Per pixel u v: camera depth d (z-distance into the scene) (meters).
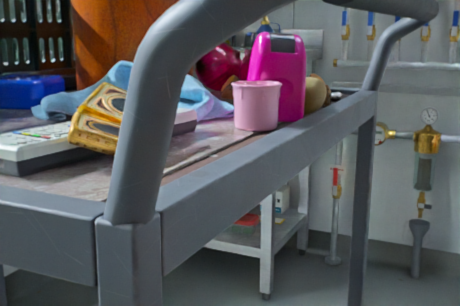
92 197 0.317
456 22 1.920
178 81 0.242
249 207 0.391
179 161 0.405
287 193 2.389
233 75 0.815
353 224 0.893
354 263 0.906
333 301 2.002
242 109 0.524
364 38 2.168
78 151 0.396
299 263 2.324
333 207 2.282
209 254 2.408
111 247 0.264
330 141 0.596
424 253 2.241
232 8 0.217
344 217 2.357
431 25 2.056
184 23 0.223
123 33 0.727
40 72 0.789
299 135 0.487
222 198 0.346
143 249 0.265
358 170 0.871
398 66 2.057
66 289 2.074
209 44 0.229
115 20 0.723
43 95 0.651
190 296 2.029
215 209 0.338
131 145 0.247
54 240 0.280
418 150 2.065
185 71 0.242
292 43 0.560
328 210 2.381
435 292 2.078
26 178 0.356
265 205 1.921
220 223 0.347
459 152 2.107
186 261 2.333
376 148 2.238
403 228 2.259
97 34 0.735
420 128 2.149
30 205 0.284
